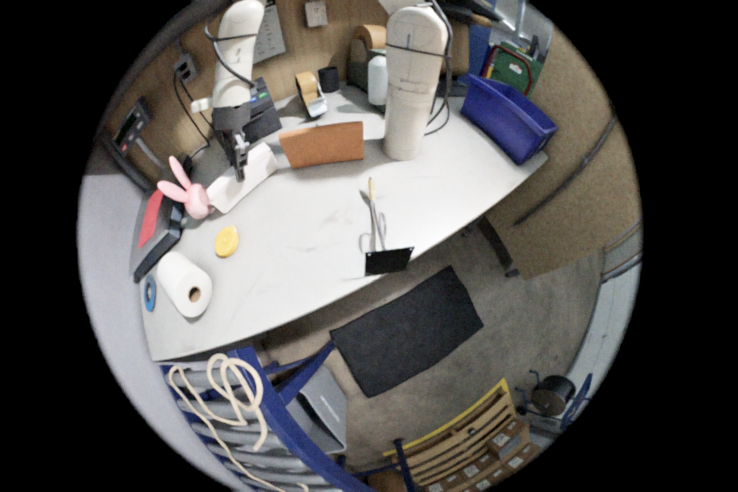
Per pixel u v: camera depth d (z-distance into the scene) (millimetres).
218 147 465
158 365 171
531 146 307
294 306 266
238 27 76
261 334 909
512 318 947
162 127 287
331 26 348
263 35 268
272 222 329
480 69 719
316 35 369
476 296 1053
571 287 923
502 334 909
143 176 329
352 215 329
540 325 863
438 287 1088
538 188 586
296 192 355
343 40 428
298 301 270
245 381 215
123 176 198
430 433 629
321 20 291
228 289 275
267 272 289
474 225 1274
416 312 1036
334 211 334
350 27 374
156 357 165
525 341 839
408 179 361
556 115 284
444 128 445
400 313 1037
